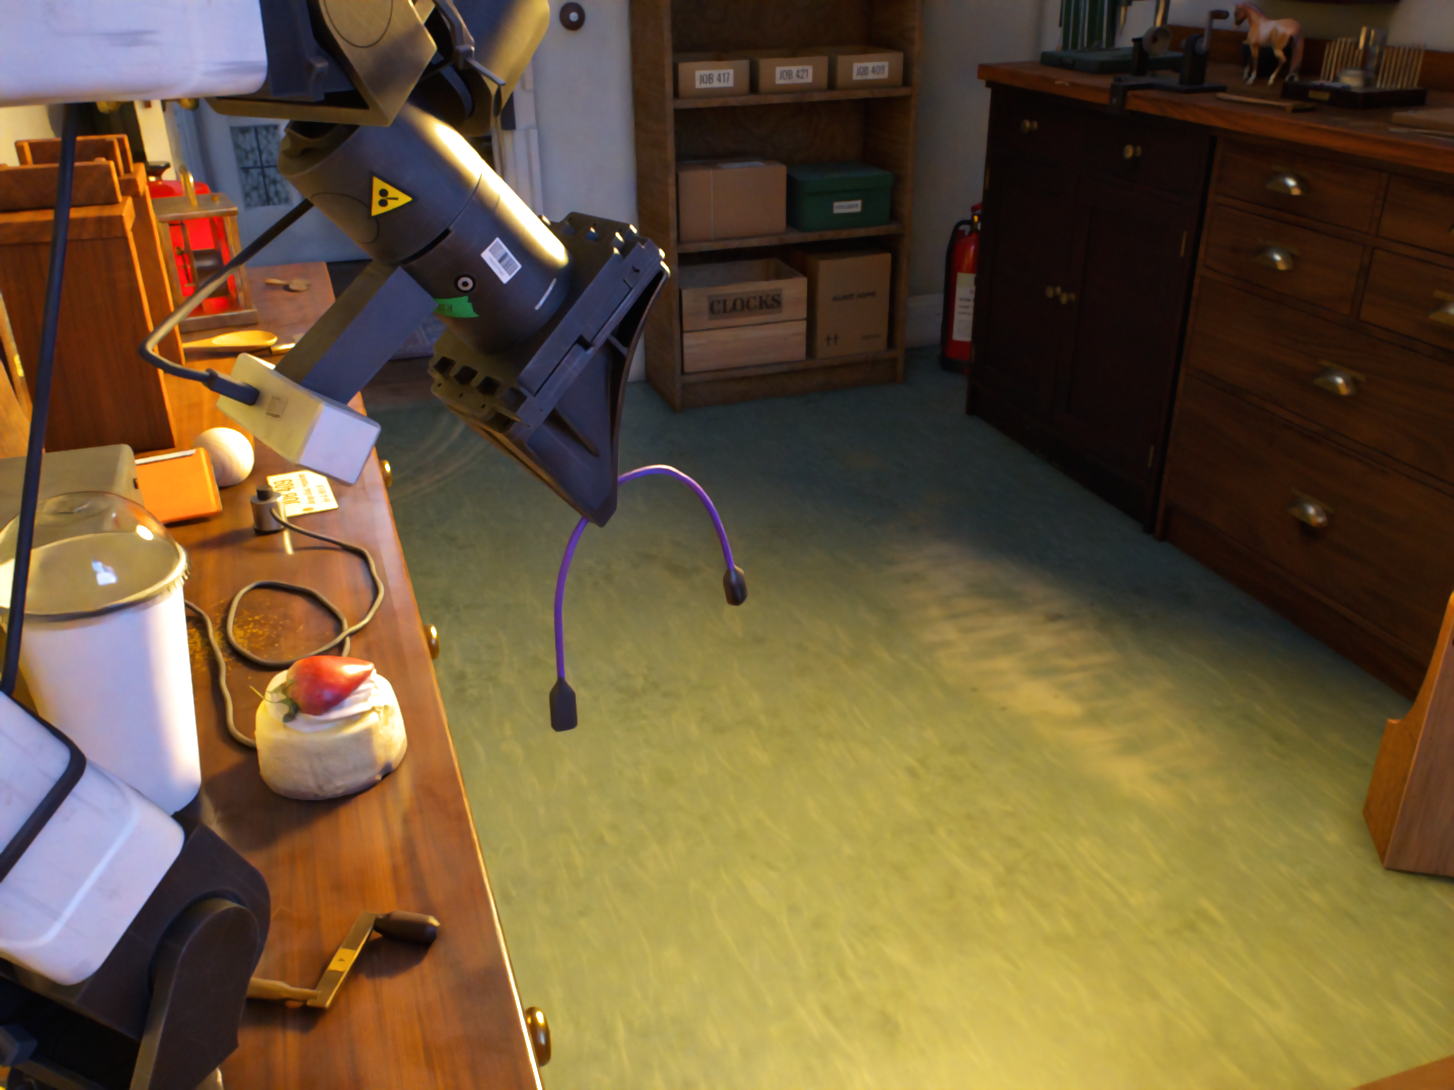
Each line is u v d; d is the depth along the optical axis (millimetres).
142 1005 401
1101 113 2699
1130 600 2510
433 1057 522
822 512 2899
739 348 3501
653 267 519
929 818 1908
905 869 1807
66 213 392
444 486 3057
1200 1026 1548
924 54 3638
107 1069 421
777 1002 1588
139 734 632
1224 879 1782
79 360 1027
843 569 2643
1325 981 1612
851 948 1669
